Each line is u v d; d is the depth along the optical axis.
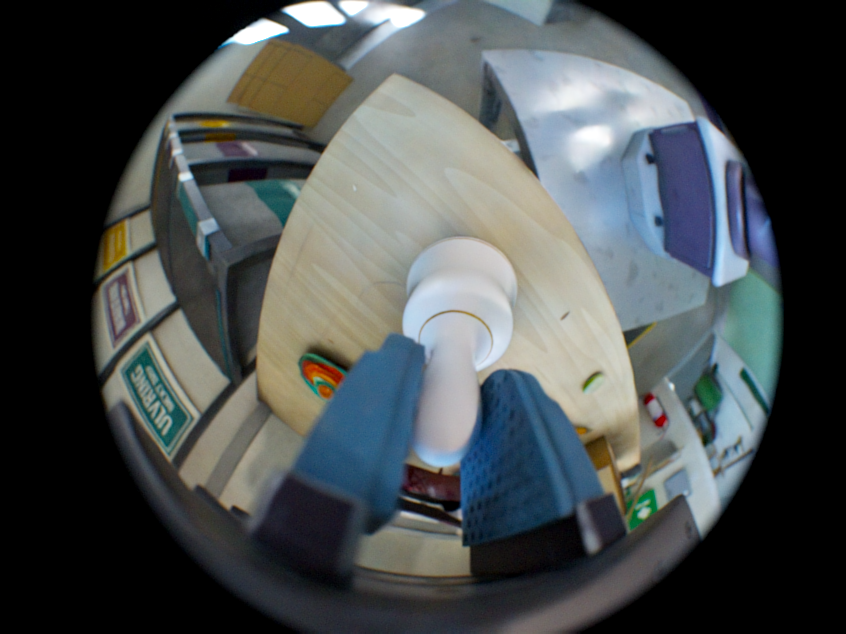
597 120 0.130
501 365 0.164
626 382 0.155
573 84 0.103
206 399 0.248
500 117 0.599
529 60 0.096
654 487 0.529
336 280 0.148
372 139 0.091
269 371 0.253
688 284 0.199
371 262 0.136
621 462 0.292
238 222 0.192
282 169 0.390
